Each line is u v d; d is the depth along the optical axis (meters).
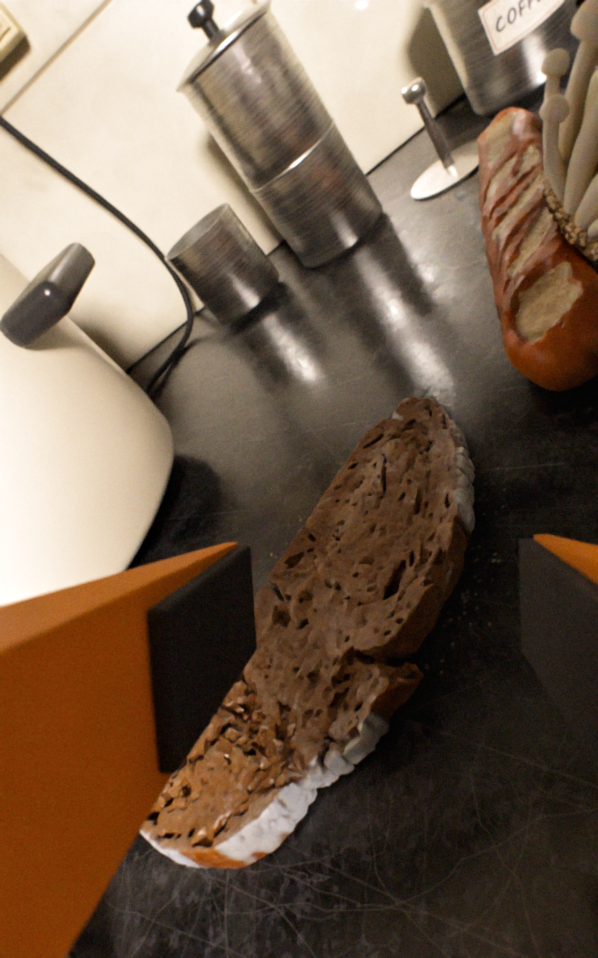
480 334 0.254
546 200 0.213
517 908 0.117
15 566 0.235
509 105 0.398
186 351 0.510
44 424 0.246
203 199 0.513
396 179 0.460
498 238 0.250
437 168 0.410
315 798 0.160
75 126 0.468
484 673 0.153
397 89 0.486
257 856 0.156
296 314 0.405
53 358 0.263
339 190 0.393
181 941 0.157
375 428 0.229
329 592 0.186
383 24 0.459
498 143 0.316
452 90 0.492
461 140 0.426
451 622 0.169
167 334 0.579
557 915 0.113
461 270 0.301
